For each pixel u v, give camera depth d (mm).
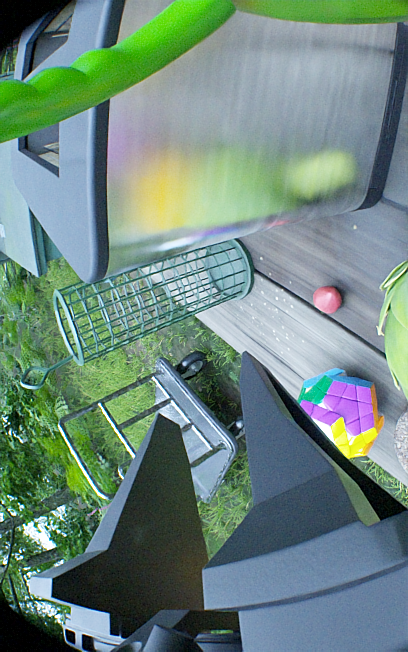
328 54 112
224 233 138
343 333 298
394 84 158
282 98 113
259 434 69
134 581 70
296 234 297
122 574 69
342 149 158
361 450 260
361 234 249
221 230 134
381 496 69
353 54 120
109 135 79
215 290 416
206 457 1524
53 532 6348
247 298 378
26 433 12479
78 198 93
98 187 86
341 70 123
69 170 94
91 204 88
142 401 3131
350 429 244
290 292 334
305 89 117
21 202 729
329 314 302
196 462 1491
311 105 125
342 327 301
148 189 99
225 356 1851
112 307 2983
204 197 117
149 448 104
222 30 77
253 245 341
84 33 60
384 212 227
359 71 131
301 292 318
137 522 84
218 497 2661
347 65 123
